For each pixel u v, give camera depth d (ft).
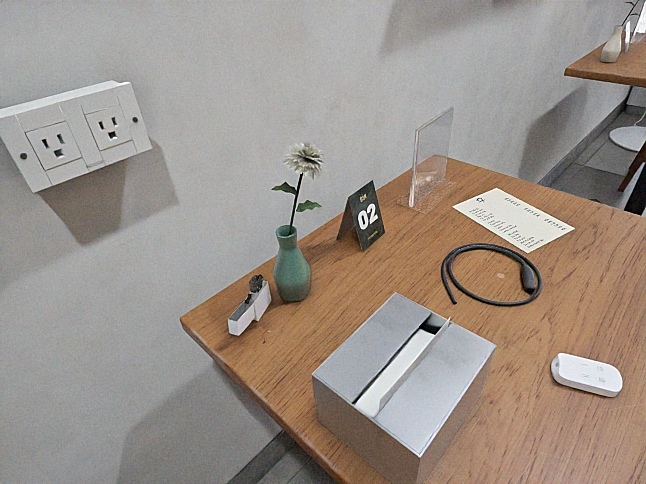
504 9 3.212
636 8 6.218
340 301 1.731
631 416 1.269
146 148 1.440
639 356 1.436
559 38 4.338
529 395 1.344
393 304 1.368
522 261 1.817
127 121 1.359
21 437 1.664
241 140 1.881
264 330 1.629
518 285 1.744
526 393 1.350
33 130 1.180
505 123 4.166
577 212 2.140
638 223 2.036
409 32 2.464
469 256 1.912
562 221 2.085
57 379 1.680
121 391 1.943
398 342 1.243
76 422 1.828
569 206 2.187
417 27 2.501
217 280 2.114
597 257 1.855
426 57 2.695
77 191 1.453
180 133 1.650
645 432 1.228
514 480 1.145
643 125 8.127
